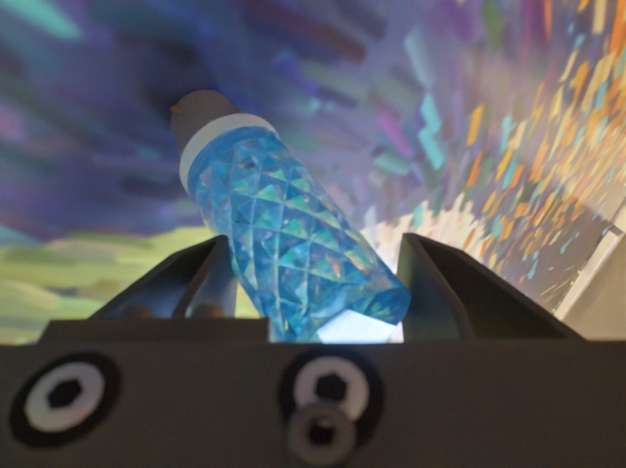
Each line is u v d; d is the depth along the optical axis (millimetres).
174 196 163
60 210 142
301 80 156
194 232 182
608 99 305
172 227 174
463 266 91
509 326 86
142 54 122
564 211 436
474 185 289
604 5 223
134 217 160
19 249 145
